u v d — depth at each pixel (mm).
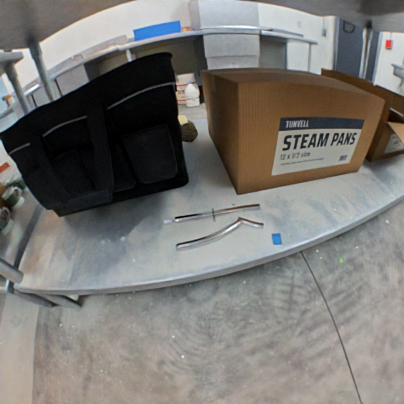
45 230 381
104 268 292
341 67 1828
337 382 211
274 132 280
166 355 365
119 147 296
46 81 414
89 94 218
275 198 366
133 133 288
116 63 1729
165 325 430
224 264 279
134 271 285
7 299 438
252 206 343
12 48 218
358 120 267
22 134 214
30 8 122
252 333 387
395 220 513
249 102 236
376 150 381
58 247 336
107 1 273
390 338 226
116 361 343
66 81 1283
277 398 234
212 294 487
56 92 1322
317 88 220
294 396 225
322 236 284
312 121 268
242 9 1054
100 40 1417
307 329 359
